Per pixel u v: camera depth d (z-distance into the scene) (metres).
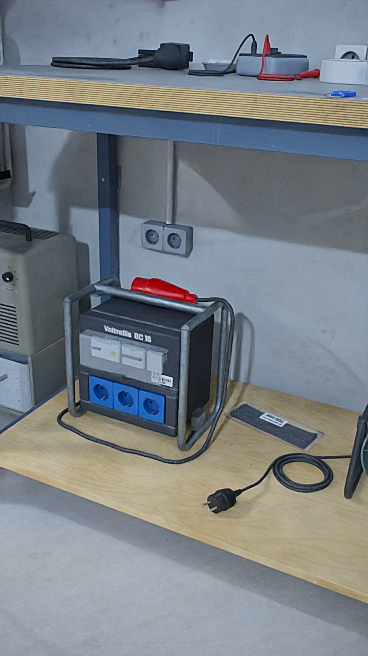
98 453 1.384
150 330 1.326
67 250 1.646
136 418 1.411
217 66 1.367
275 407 1.587
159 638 1.125
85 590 1.217
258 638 1.133
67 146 1.700
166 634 1.134
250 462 1.374
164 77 1.074
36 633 1.126
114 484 1.289
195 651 1.104
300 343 1.603
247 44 1.400
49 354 1.672
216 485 1.298
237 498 1.263
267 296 1.597
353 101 0.768
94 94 0.918
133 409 1.405
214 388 1.663
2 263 1.531
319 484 1.297
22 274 1.518
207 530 1.177
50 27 1.597
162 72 1.247
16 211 1.856
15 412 1.703
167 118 0.912
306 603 1.208
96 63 1.251
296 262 1.531
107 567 1.272
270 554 1.127
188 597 1.211
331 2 1.298
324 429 1.504
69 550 1.311
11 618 1.153
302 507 1.246
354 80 1.075
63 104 0.979
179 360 1.316
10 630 1.129
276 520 1.209
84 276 1.831
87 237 1.777
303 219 1.485
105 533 1.360
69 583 1.232
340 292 1.509
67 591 1.214
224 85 0.927
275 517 1.216
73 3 1.546
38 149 1.744
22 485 1.495
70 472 1.320
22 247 1.547
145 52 1.436
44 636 1.121
